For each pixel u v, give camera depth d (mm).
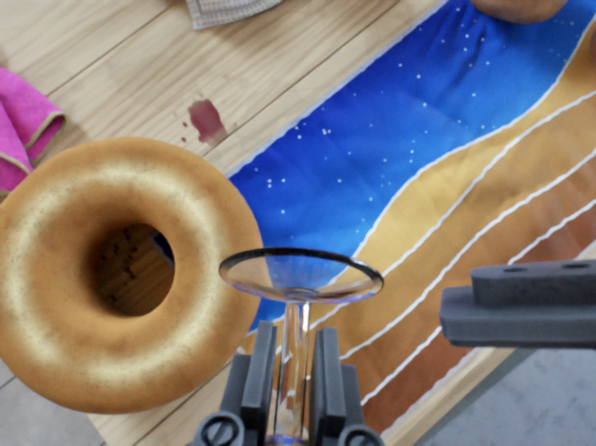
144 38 358
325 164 346
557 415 798
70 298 266
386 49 360
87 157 272
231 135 352
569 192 347
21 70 351
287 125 350
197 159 275
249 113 351
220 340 257
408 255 338
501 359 356
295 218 339
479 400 798
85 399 252
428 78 358
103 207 267
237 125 350
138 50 356
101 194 266
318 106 352
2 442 1004
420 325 331
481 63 361
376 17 365
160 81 353
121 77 353
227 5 346
